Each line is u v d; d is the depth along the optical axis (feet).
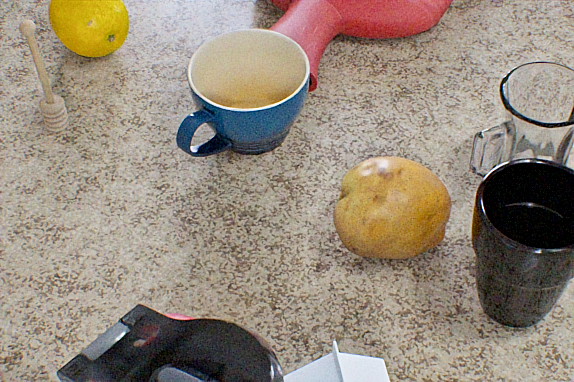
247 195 2.468
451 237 2.369
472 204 2.437
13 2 2.999
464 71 2.761
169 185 2.494
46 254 2.353
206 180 2.503
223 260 2.333
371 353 2.158
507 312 2.130
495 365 2.133
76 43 2.706
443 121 2.631
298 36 2.667
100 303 2.257
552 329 2.191
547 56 2.798
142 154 2.567
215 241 2.372
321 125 2.628
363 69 2.773
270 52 2.582
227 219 2.417
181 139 2.376
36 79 2.766
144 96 2.713
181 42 2.863
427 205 2.189
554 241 2.170
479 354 2.152
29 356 2.166
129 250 2.358
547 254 1.903
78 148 2.585
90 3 2.672
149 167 2.536
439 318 2.215
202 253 2.348
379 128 2.617
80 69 2.792
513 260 1.944
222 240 2.373
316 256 2.337
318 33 2.698
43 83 2.517
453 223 2.397
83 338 2.195
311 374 1.783
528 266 1.940
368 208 2.171
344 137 2.597
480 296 2.182
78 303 2.258
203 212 2.433
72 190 2.488
